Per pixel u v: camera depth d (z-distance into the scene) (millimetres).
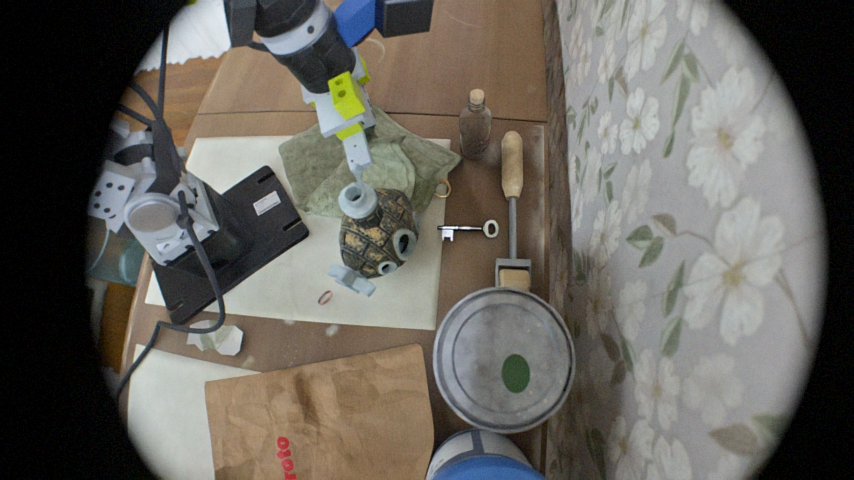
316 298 383
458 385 236
